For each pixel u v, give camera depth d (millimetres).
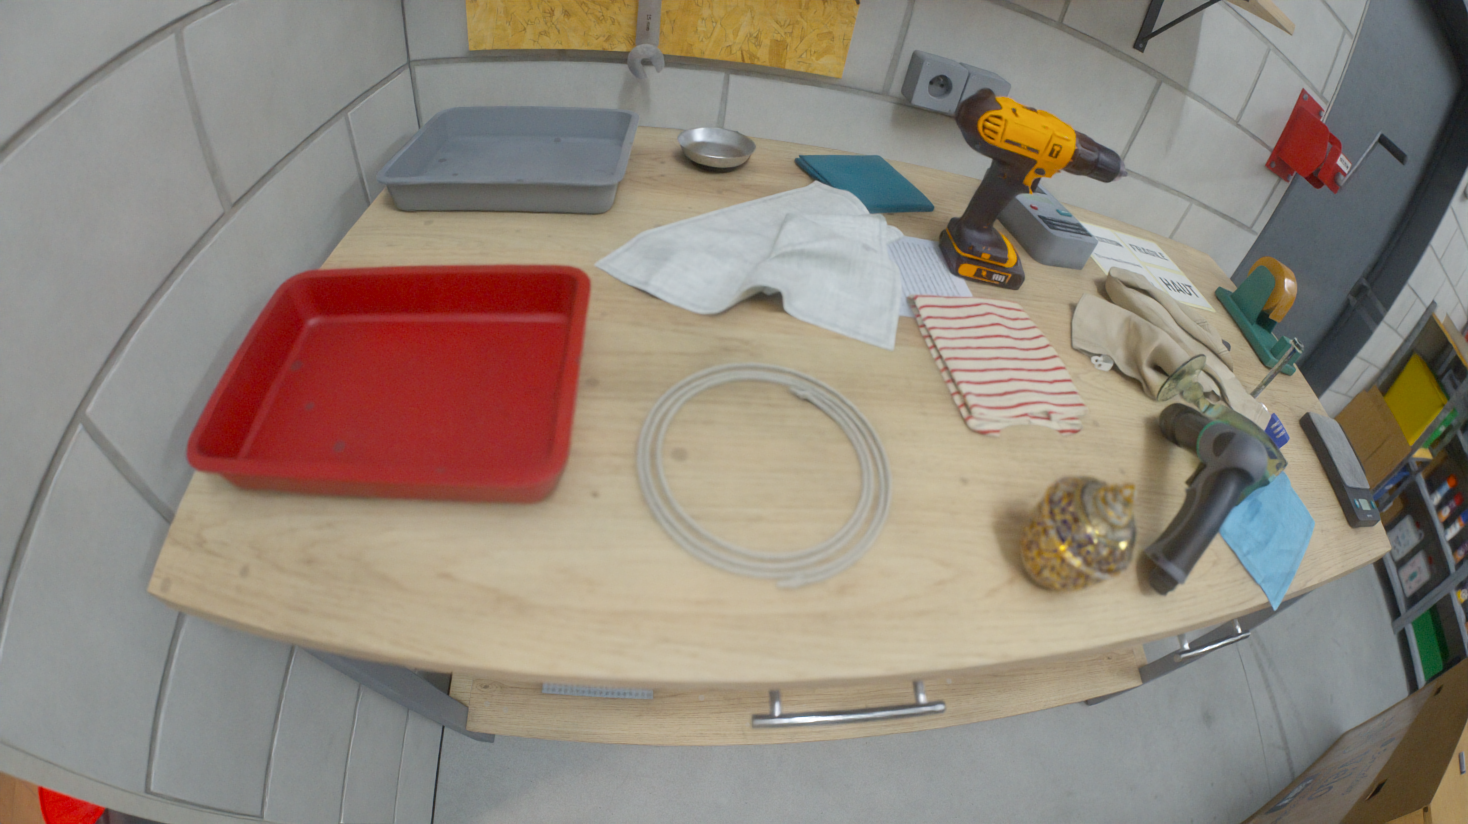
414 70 668
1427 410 976
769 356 476
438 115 639
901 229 667
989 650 326
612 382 432
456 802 867
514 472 311
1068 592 338
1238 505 413
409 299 433
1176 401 538
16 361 142
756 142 785
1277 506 442
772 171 721
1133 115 723
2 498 127
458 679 846
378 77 584
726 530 362
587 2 613
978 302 552
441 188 537
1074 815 953
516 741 973
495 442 376
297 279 396
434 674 940
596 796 930
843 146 815
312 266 529
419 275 419
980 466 428
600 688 882
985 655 323
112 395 250
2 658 99
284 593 279
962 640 329
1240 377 614
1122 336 576
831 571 348
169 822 221
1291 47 514
